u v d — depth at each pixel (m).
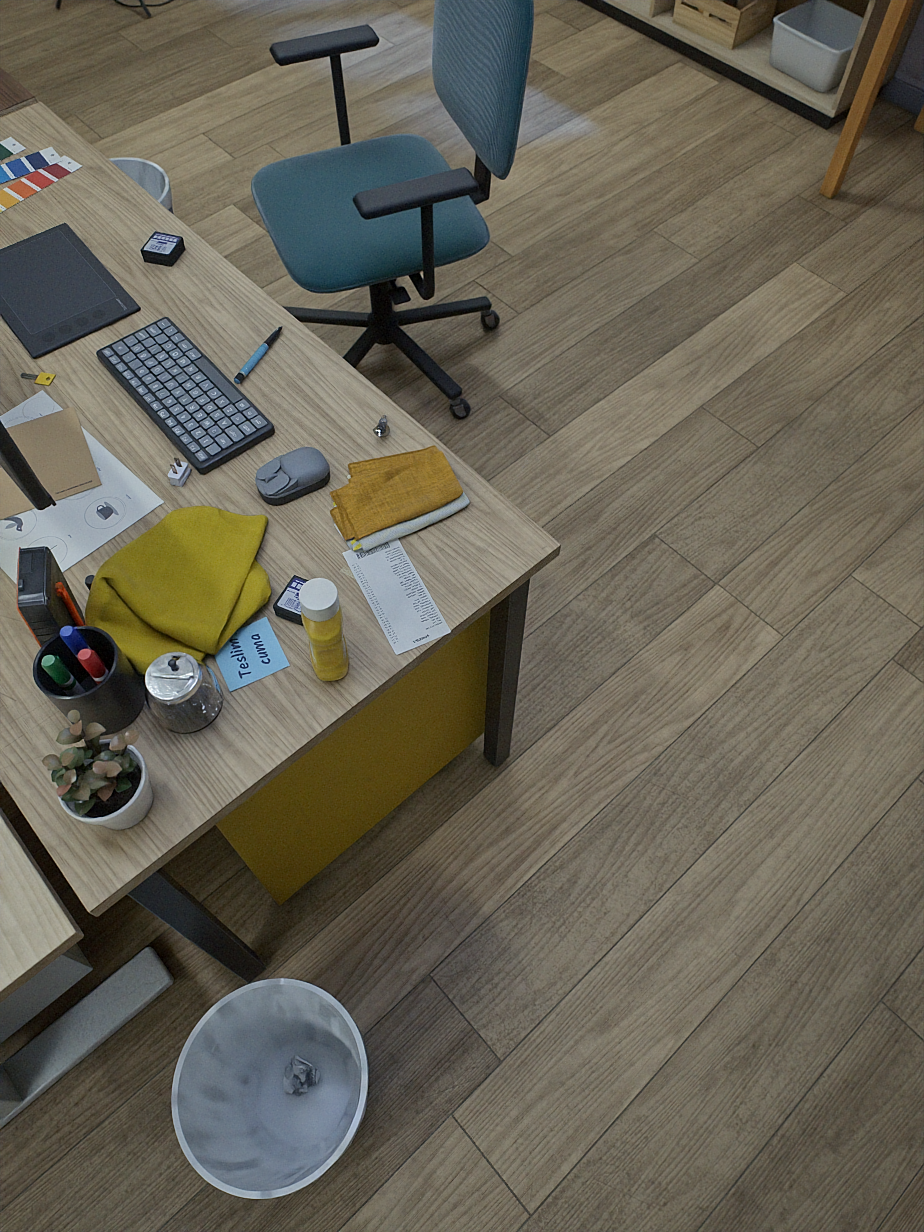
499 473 2.173
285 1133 1.443
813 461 2.196
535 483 2.157
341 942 1.607
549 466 2.185
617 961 1.591
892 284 2.537
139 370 1.294
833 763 1.787
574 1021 1.540
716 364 2.369
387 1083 1.490
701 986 1.570
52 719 1.027
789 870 1.676
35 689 1.047
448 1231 1.385
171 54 3.160
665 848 1.697
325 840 1.526
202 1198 1.407
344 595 1.116
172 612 1.070
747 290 2.522
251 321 1.373
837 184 2.704
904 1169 1.430
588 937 1.613
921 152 2.868
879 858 1.688
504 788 1.758
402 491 1.180
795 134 2.918
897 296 2.510
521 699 1.858
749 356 2.385
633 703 1.854
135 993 1.528
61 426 1.257
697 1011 1.549
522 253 2.602
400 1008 1.550
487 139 1.817
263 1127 1.447
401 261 1.880
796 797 1.750
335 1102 1.466
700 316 2.465
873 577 2.019
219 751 1.007
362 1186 1.415
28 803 0.975
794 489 2.150
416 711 1.421
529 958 1.594
